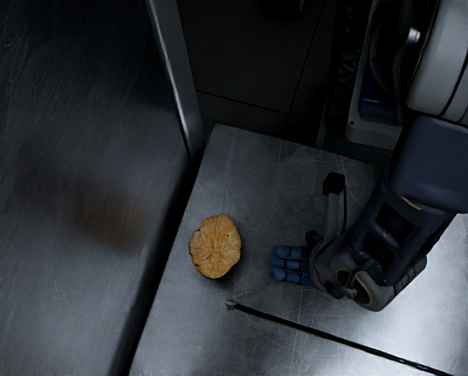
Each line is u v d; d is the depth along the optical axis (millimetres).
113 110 832
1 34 565
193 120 1189
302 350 1132
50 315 814
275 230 1187
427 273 1156
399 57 639
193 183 1217
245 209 1200
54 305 817
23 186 668
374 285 857
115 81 815
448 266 1157
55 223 760
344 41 1883
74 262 841
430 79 593
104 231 911
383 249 816
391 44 1025
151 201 1073
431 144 647
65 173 751
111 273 983
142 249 1095
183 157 1180
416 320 1136
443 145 645
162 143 1049
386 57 1058
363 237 812
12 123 618
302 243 1179
